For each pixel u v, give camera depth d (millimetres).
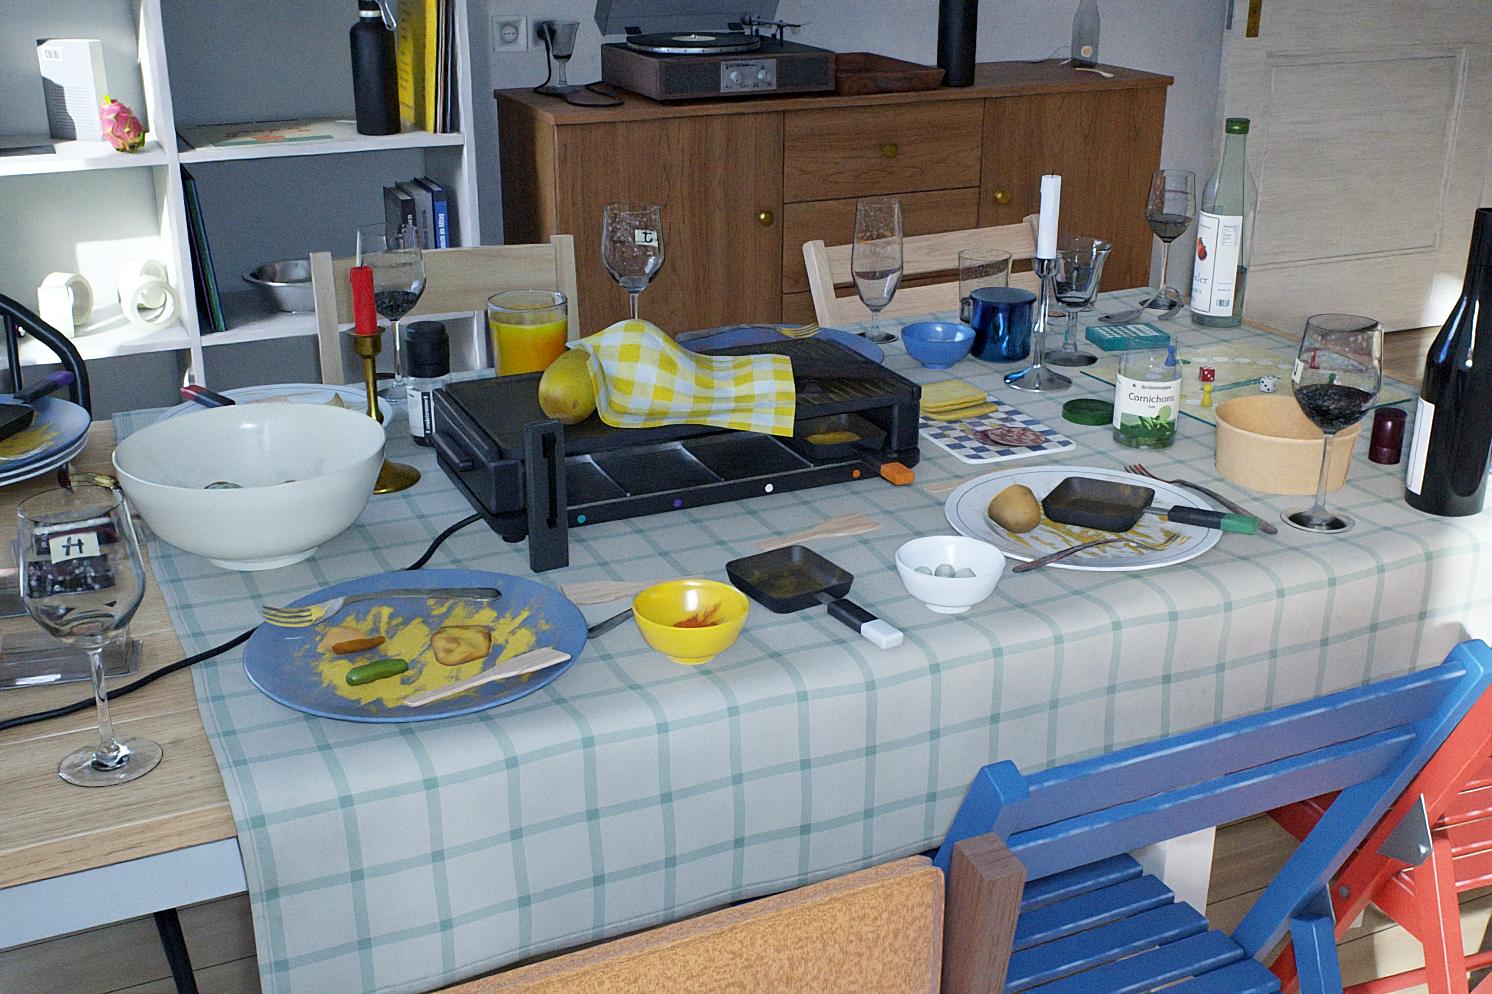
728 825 1307
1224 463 1720
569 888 1260
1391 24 4602
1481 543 1579
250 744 1196
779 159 3683
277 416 1616
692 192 3621
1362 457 1787
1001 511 1551
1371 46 4607
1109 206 4109
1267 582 1480
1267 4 4418
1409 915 1581
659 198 3592
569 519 1551
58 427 1769
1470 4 4688
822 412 1633
